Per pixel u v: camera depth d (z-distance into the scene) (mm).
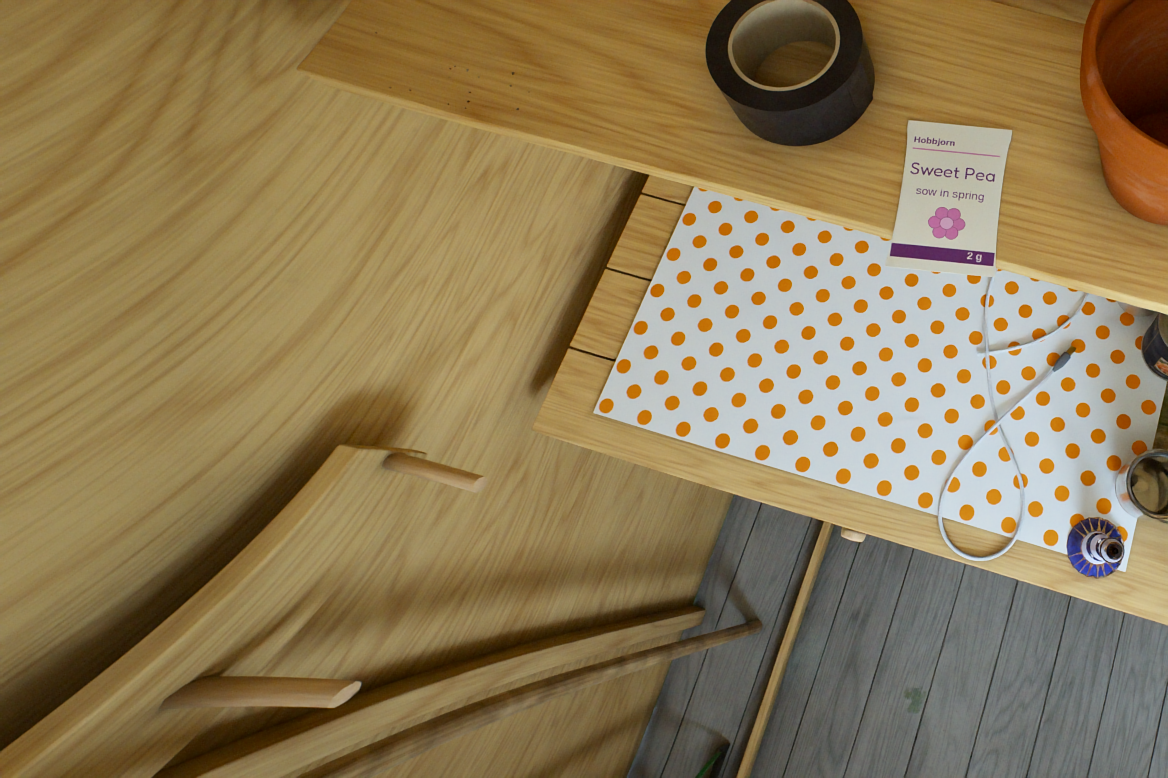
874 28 590
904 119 565
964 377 909
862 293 941
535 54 582
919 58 582
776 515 1684
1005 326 929
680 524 1464
